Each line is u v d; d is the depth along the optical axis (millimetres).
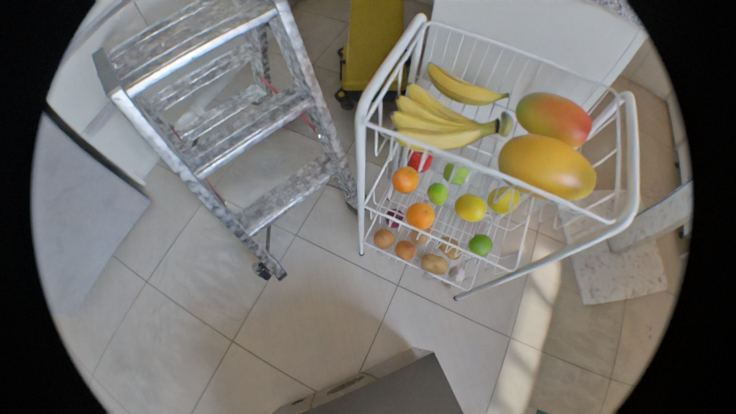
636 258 1091
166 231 1173
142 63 534
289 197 915
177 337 992
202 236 1164
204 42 555
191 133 1031
